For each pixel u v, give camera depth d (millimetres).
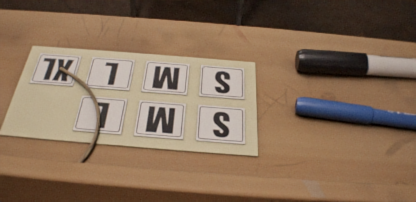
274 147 341
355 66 382
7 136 332
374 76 394
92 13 2258
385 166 336
